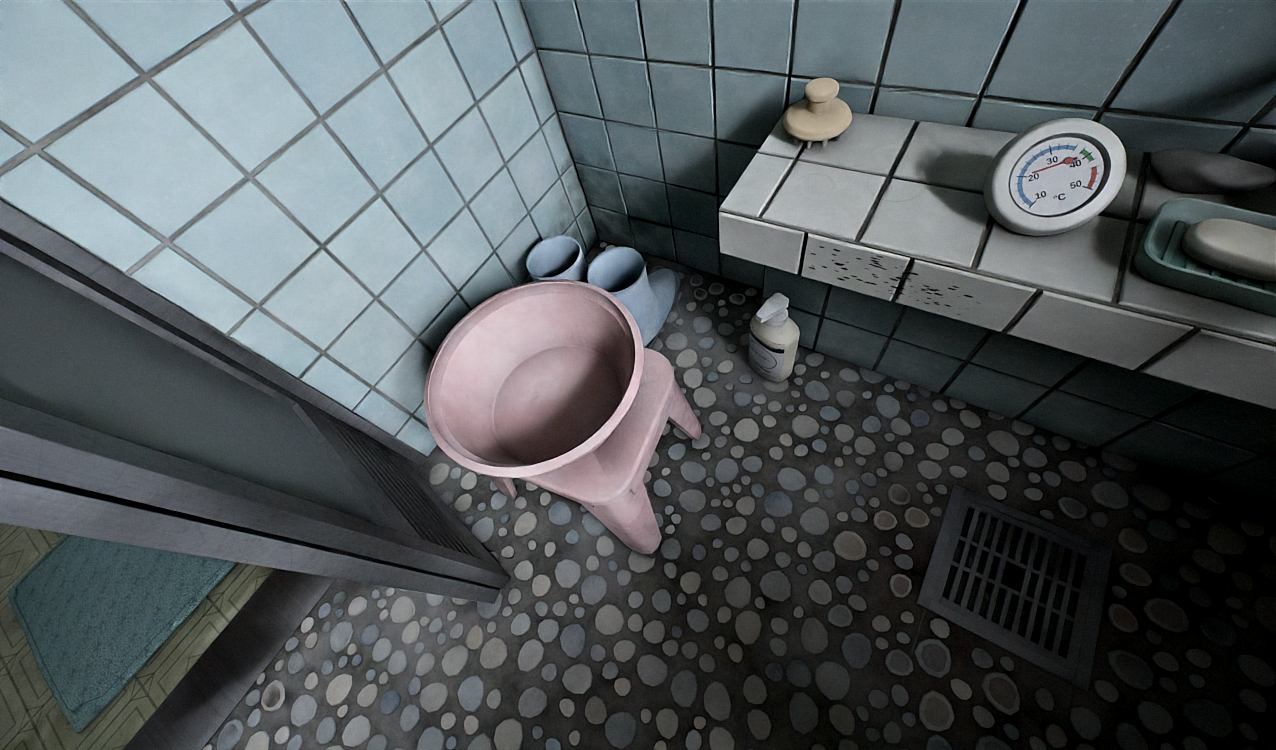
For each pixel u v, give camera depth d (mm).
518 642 729
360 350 714
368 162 621
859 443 778
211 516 337
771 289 799
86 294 459
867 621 656
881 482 744
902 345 743
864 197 517
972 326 642
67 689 817
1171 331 393
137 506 301
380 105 607
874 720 602
